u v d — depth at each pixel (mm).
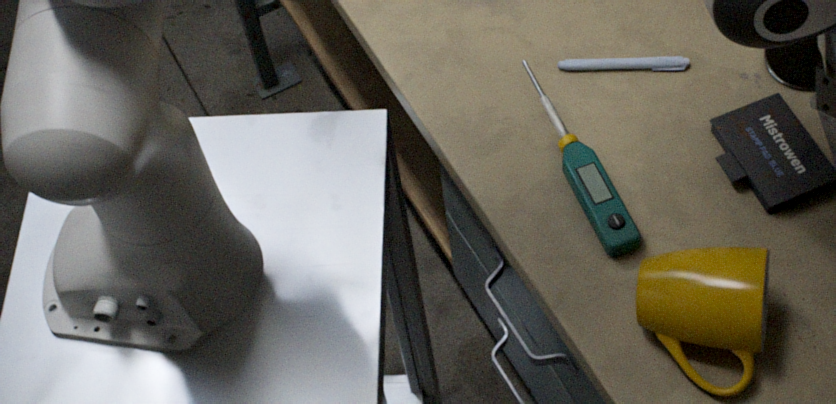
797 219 1103
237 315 1182
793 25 846
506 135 1170
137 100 879
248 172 1275
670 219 1109
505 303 1287
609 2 1257
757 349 986
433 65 1221
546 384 1287
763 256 980
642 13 1246
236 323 1178
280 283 1200
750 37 855
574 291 1073
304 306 1184
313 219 1239
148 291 1112
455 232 1350
